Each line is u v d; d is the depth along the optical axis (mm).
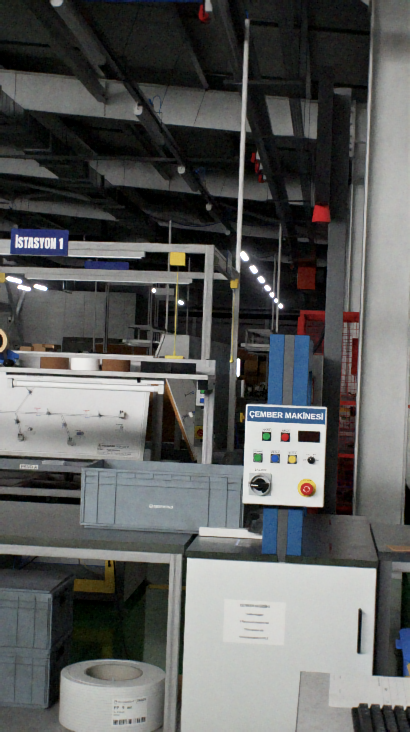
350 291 14226
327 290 5120
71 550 3931
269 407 3673
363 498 8248
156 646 5892
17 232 6227
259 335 21412
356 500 8253
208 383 4486
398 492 8222
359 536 4220
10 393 6461
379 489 8236
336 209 5118
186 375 4456
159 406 6645
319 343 5213
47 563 7537
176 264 6136
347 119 5116
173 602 3898
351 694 1985
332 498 5110
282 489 3667
